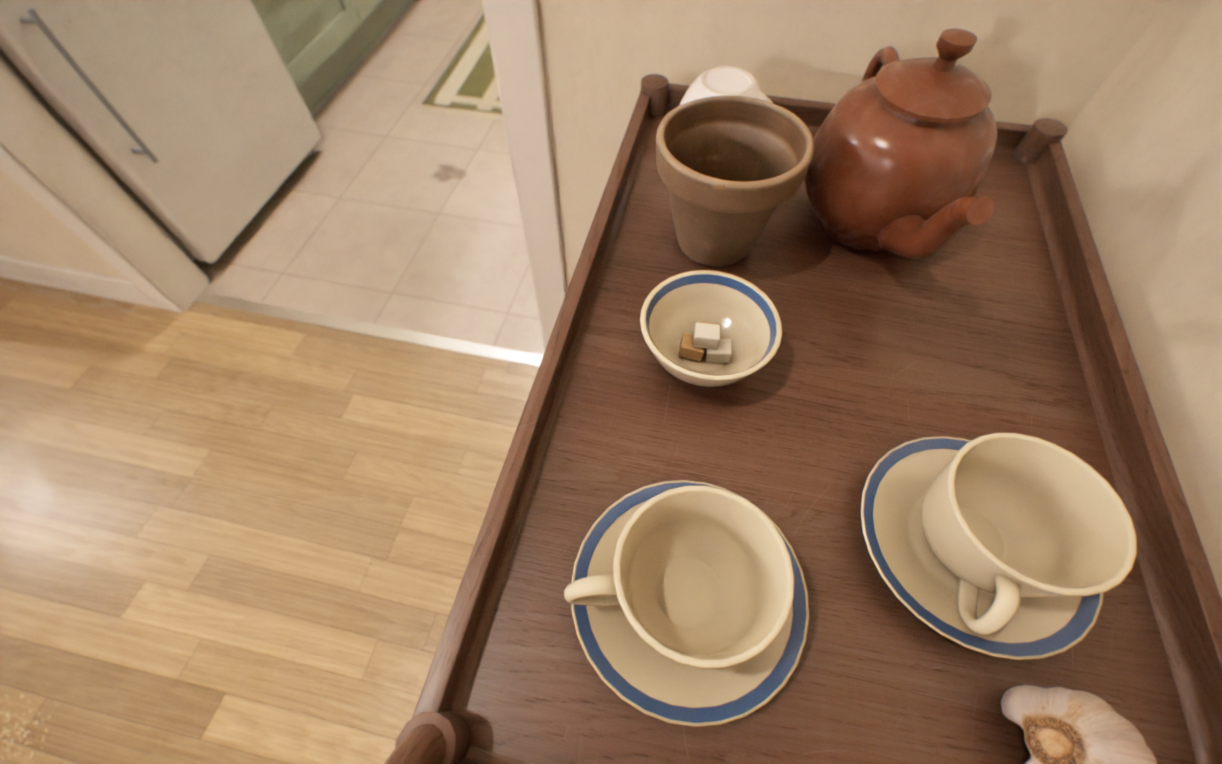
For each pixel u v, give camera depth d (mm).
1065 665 289
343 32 1772
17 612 972
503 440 1154
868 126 374
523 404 1202
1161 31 454
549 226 808
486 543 300
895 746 269
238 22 1315
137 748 864
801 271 440
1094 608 288
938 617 287
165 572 1007
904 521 323
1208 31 406
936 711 277
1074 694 247
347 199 1567
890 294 428
